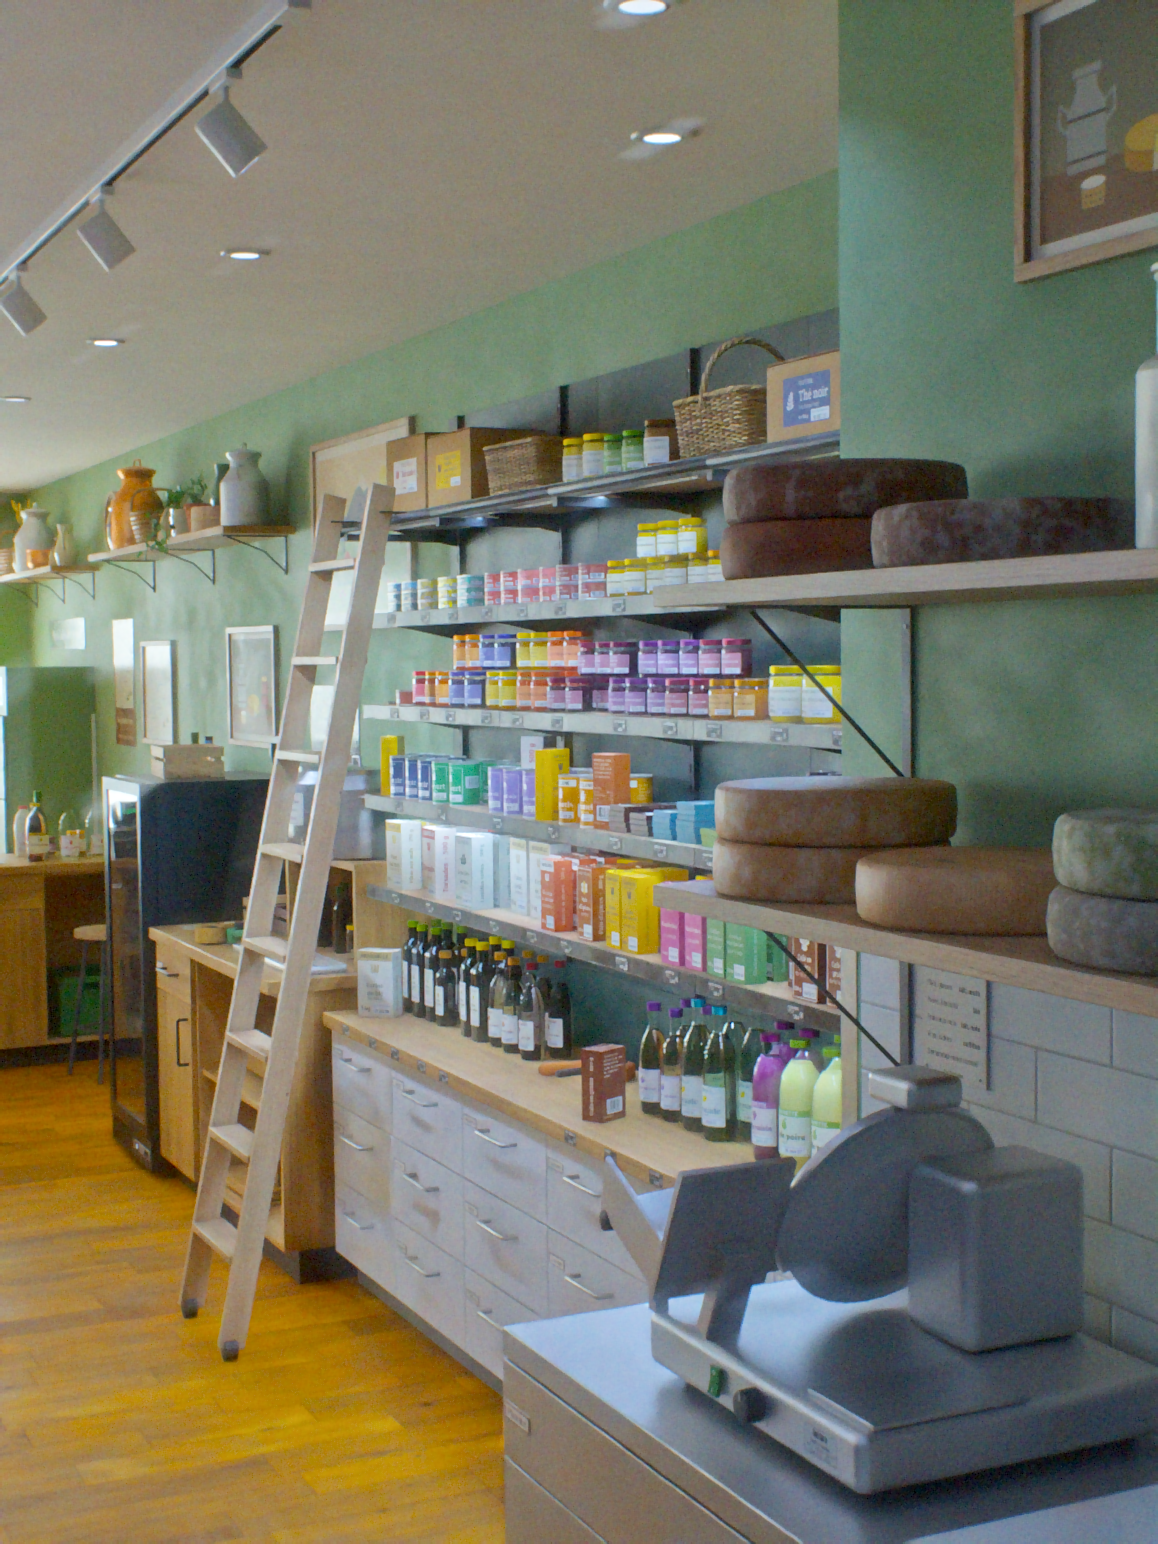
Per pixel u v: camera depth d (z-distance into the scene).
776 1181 2.525
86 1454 4.814
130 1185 7.279
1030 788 2.753
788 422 3.920
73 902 10.020
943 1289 2.520
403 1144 5.543
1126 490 2.563
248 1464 4.743
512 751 5.783
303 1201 6.096
